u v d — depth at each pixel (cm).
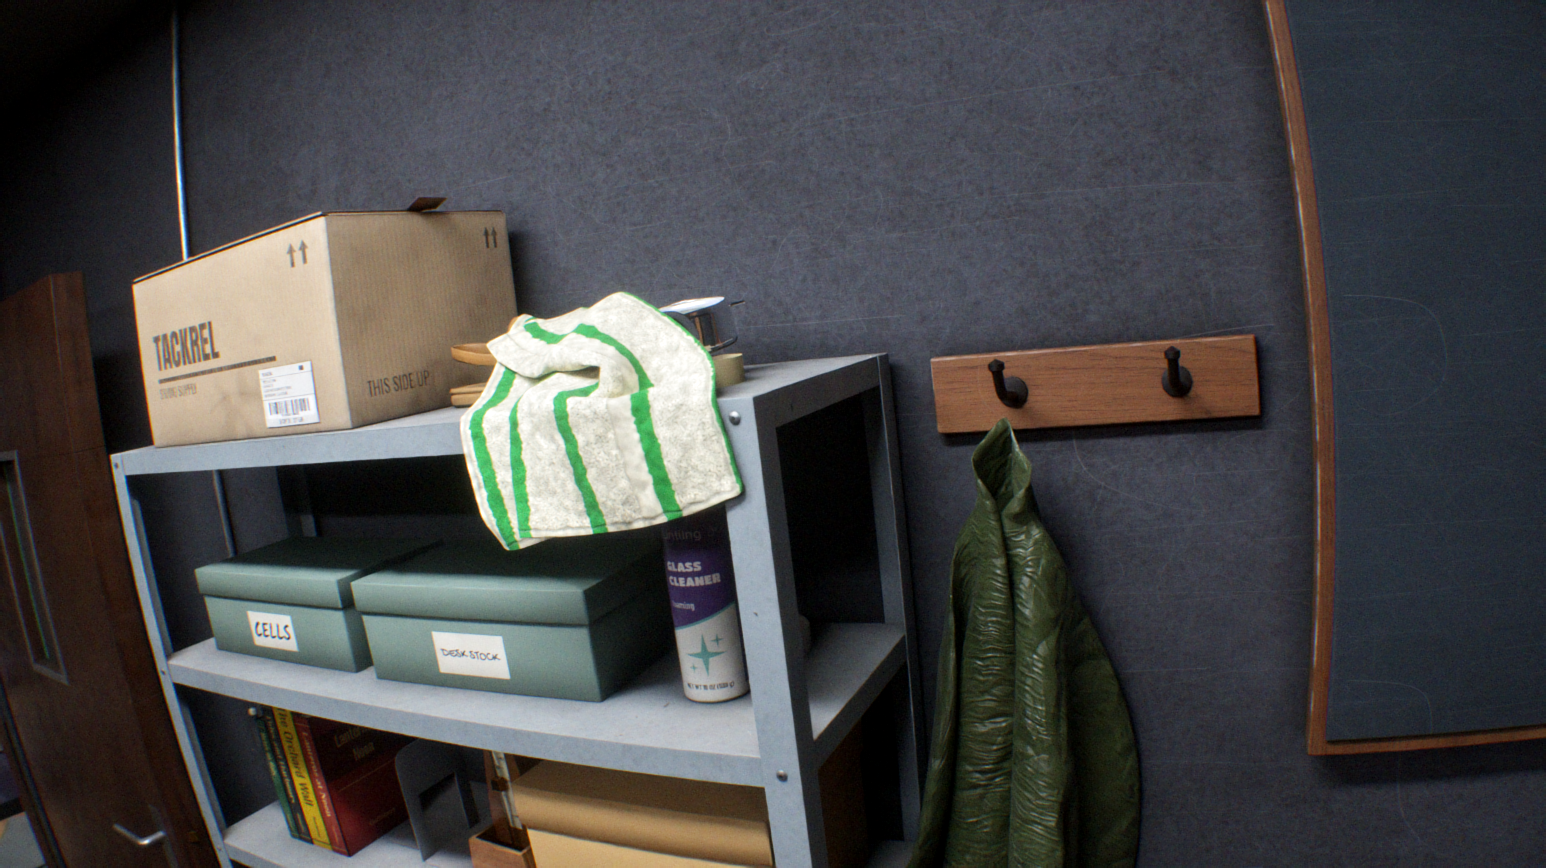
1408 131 76.0
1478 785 86.3
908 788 113.8
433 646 104.8
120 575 146.4
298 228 95.5
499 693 102.2
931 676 111.9
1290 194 86.9
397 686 106.6
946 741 96.7
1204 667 98.6
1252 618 95.6
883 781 116.9
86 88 166.6
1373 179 78.4
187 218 154.7
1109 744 101.0
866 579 113.2
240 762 177.4
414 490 139.9
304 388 98.7
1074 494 101.7
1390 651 84.6
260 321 100.6
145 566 121.9
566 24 116.4
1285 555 93.2
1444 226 76.1
